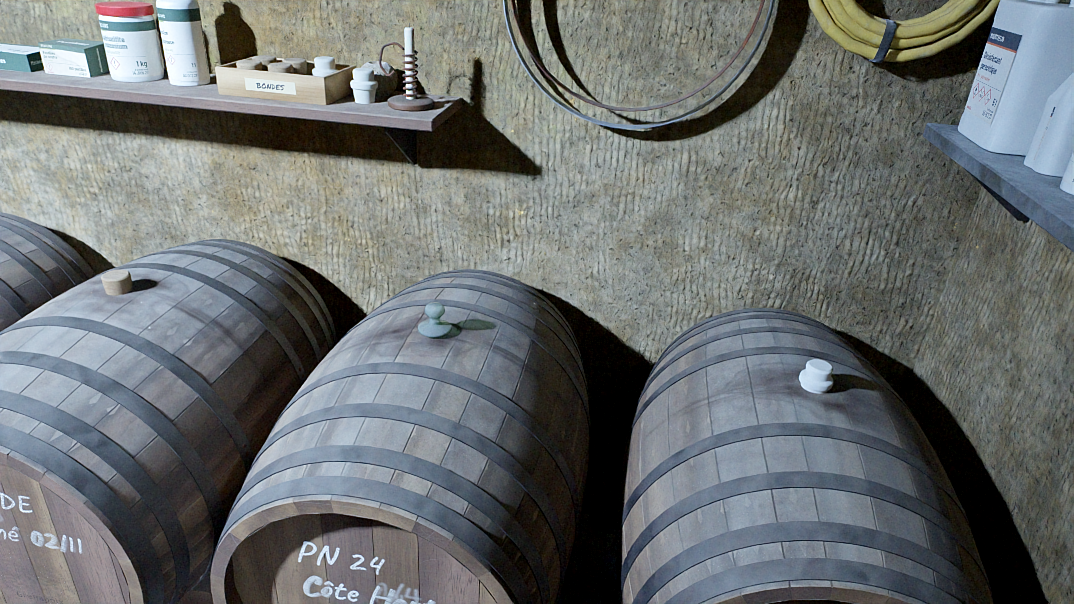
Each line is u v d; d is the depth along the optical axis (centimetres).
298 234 197.8
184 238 204.1
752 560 106.5
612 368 201.0
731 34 156.7
